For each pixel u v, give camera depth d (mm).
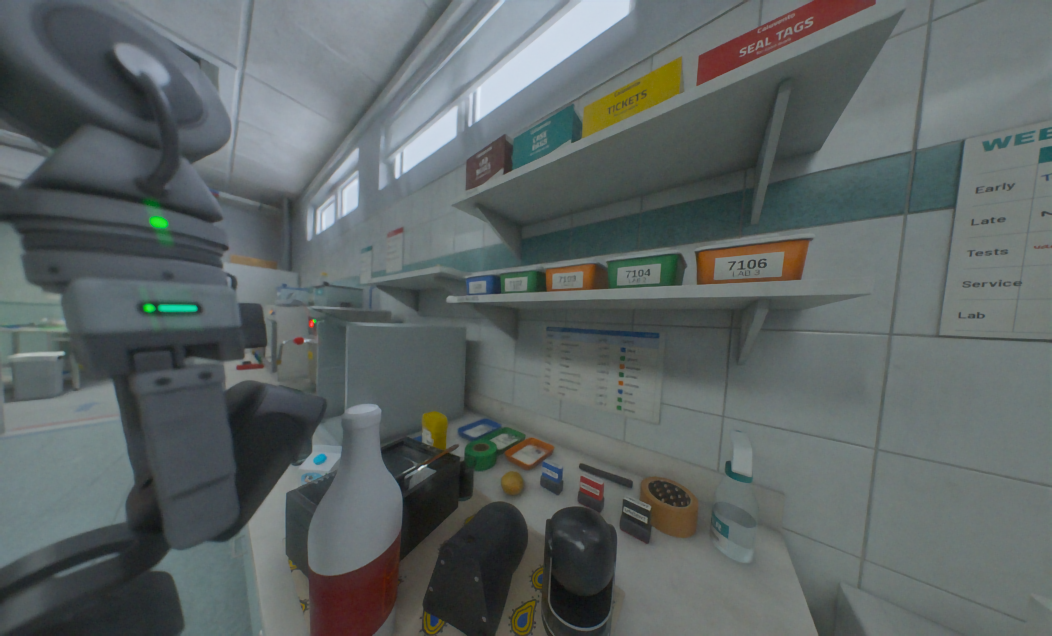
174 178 140
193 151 145
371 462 248
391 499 255
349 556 222
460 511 460
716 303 400
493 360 931
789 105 346
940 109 356
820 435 429
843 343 413
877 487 392
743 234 489
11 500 1443
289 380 1183
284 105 1615
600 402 668
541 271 591
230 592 1030
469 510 463
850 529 409
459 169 1051
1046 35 311
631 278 445
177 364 127
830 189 420
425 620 292
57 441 2067
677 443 562
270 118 1730
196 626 915
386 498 250
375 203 1597
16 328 3000
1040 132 311
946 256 354
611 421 655
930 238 362
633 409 615
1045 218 309
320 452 470
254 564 348
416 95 1301
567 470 607
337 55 1285
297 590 316
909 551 375
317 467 446
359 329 625
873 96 392
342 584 222
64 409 2678
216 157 2210
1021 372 322
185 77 140
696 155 453
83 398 3007
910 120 371
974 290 338
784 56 290
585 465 608
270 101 1589
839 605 405
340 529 221
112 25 120
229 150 2113
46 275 116
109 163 122
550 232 771
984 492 338
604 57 660
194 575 1089
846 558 412
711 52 353
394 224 1431
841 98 332
